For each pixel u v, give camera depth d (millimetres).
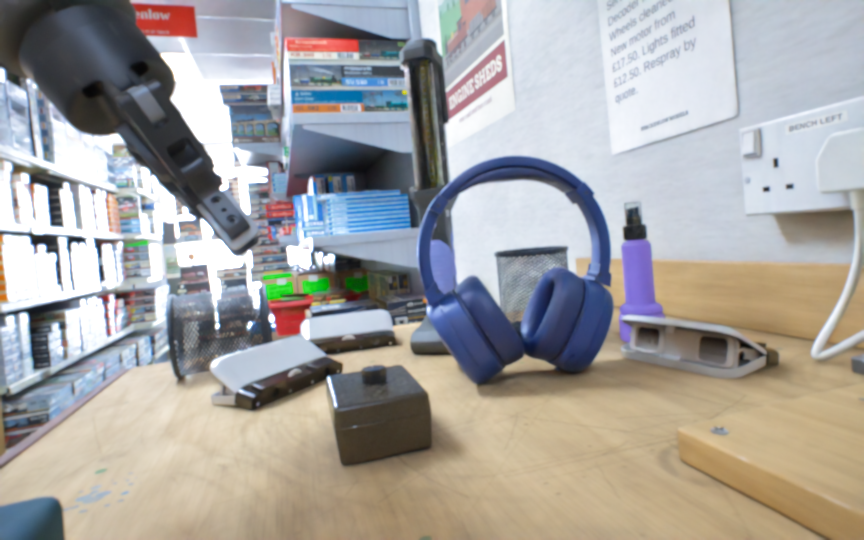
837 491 190
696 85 571
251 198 4221
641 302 509
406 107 1546
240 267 6093
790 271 470
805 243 472
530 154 956
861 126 394
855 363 362
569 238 856
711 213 570
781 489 205
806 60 457
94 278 3472
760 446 229
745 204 494
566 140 835
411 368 494
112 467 320
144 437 368
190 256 6022
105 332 3673
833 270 434
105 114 335
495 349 398
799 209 444
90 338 3253
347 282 2478
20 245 2515
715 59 544
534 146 939
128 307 4154
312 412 389
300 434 345
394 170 1907
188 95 4445
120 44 316
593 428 309
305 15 1509
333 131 1460
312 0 1441
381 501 246
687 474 245
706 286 564
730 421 258
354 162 2200
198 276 5954
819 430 240
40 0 304
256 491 269
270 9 3006
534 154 942
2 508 107
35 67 311
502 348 397
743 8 510
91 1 326
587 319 401
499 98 1056
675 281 608
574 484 245
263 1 2902
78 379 2746
